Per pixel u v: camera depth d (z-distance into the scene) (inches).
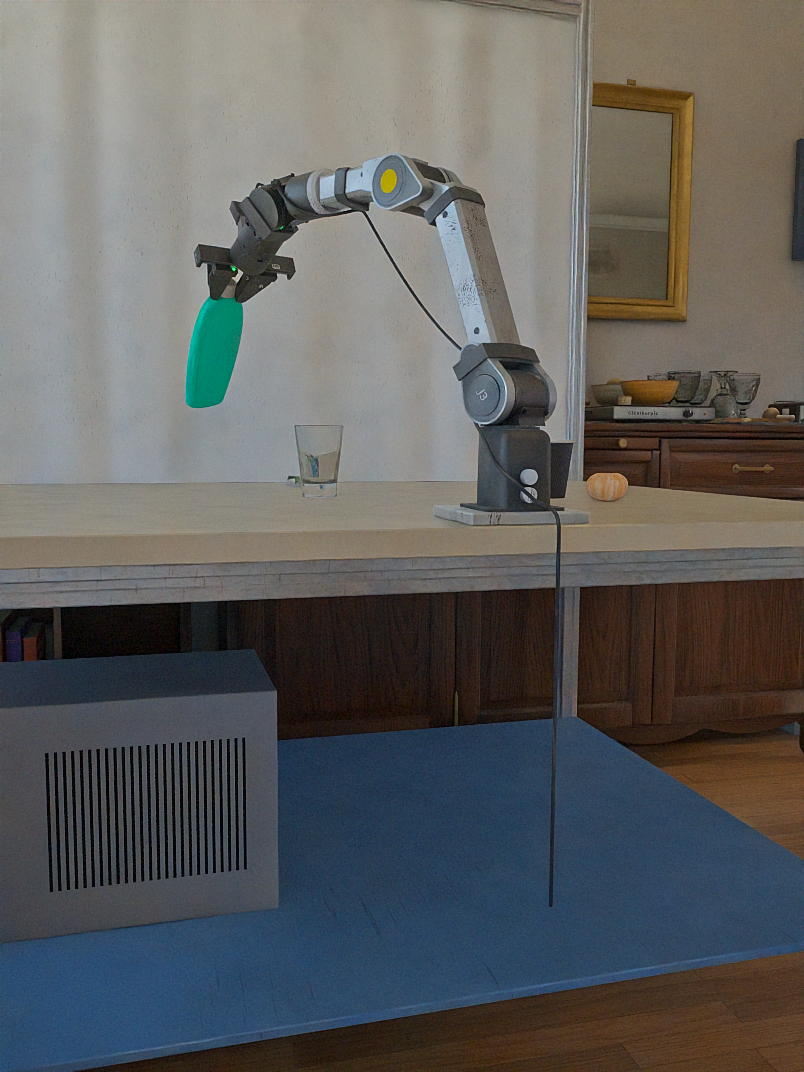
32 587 34.14
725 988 58.47
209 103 73.63
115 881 47.23
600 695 93.04
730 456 94.13
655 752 102.99
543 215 81.52
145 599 34.94
